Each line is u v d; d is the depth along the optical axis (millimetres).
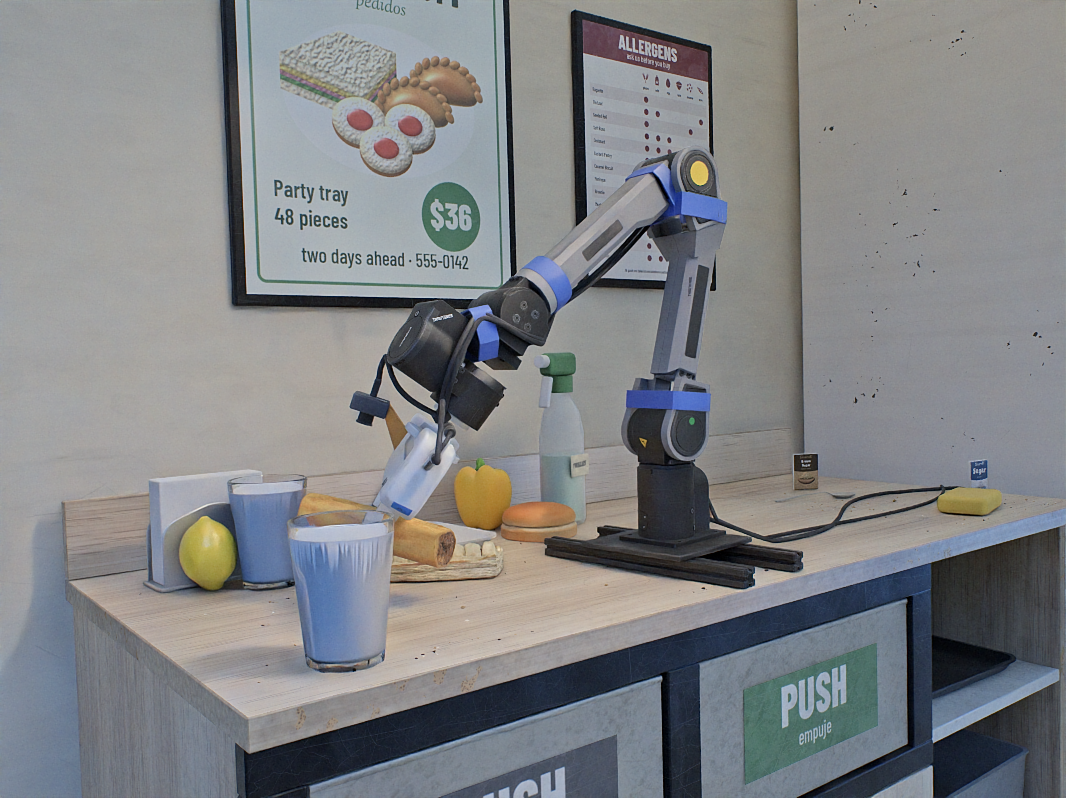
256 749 639
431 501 1357
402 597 953
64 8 1095
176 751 776
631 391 1089
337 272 1293
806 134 1868
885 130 1733
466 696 760
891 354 1745
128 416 1145
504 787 792
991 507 1335
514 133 1490
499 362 946
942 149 1649
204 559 973
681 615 889
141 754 863
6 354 1065
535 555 1141
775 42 1875
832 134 1822
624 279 1618
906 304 1716
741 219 1822
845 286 1815
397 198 1347
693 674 923
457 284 1411
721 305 1791
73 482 1109
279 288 1243
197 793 737
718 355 1788
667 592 944
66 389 1103
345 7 1294
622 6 1625
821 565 1046
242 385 1230
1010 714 1519
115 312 1134
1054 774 1469
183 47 1178
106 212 1126
